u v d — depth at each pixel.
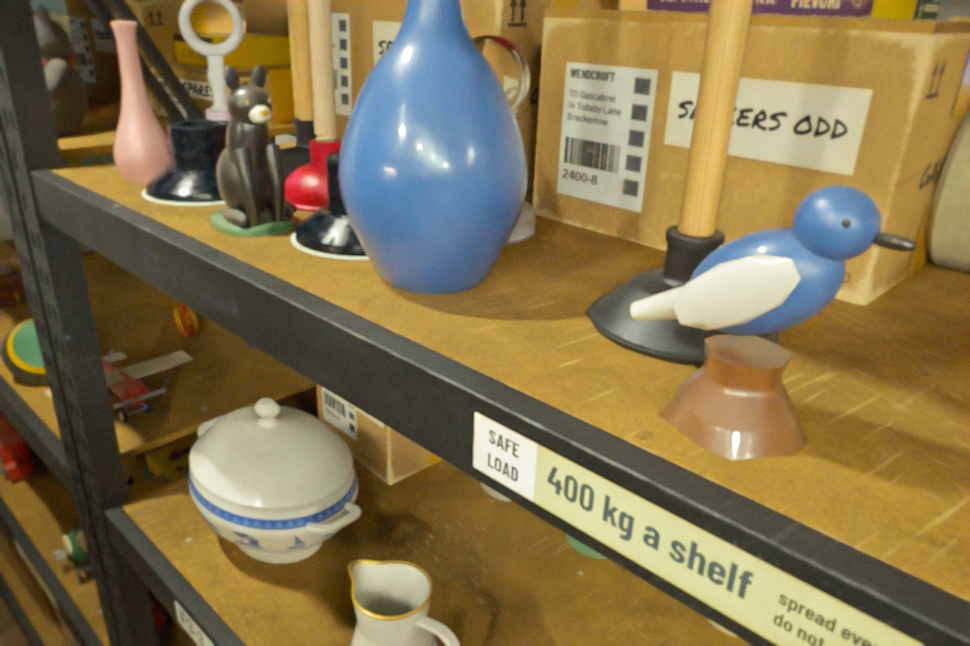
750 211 0.595
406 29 0.489
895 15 0.603
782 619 0.302
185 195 0.750
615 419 0.383
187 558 0.982
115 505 1.077
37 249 0.926
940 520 0.314
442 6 0.482
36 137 0.860
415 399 0.442
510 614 0.910
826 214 0.309
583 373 0.431
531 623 0.898
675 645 0.874
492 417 0.397
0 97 0.859
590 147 0.690
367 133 0.487
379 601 0.770
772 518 0.310
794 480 0.338
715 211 0.460
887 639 0.272
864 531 0.306
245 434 0.950
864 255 0.539
